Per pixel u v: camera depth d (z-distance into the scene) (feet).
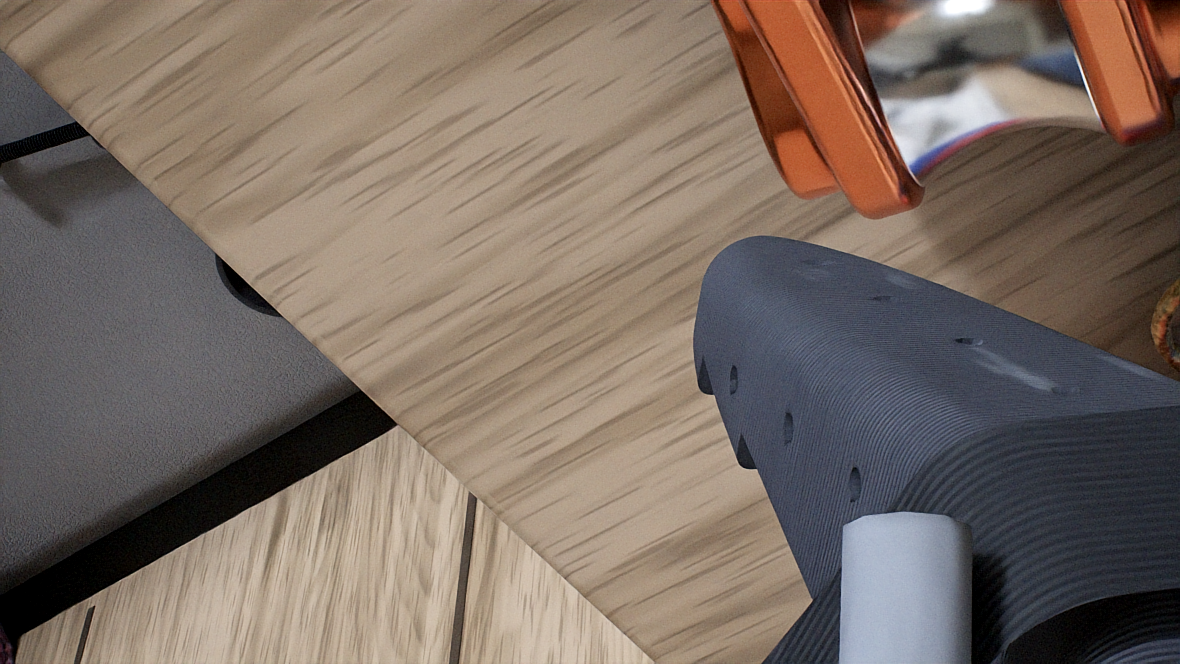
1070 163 0.878
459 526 2.159
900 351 0.377
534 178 0.893
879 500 0.353
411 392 0.963
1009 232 0.900
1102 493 0.263
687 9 0.844
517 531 1.012
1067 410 0.344
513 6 0.846
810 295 0.418
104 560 2.707
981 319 0.403
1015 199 0.890
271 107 0.877
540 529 1.009
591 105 0.871
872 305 0.411
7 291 2.278
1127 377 0.365
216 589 2.364
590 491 0.993
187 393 2.351
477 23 0.851
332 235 0.914
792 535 0.392
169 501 2.702
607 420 0.968
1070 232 0.899
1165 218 0.892
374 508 2.275
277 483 2.568
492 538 2.112
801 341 0.396
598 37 0.853
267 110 0.878
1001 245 0.904
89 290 2.273
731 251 0.461
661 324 0.935
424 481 2.250
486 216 0.905
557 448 0.979
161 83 0.872
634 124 0.876
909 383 0.359
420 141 0.884
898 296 0.419
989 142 0.874
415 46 0.858
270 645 2.228
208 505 2.635
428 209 0.904
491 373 0.955
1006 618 0.254
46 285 2.271
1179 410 0.274
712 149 0.882
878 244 0.906
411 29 0.853
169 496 2.462
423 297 0.931
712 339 0.443
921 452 0.339
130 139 0.889
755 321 0.418
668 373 0.951
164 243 2.233
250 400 2.354
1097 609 0.268
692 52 0.855
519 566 2.057
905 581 0.246
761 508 0.996
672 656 1.055
